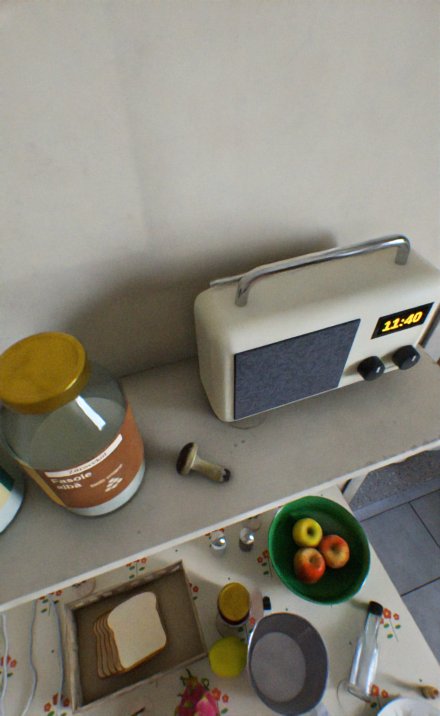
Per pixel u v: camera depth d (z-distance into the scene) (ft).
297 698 2.416
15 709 2.467
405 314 1.287
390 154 1.332
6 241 1.099
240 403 1.325
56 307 1.310
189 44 0.921
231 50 0.959
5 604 1.122
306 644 2.504
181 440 1.456
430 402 1.548
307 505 3.142
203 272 1.418
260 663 2.598
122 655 2.458
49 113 0.923
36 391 0.883
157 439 1.460
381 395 1.574
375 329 1.292
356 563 2.896
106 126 0.982
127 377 1.656
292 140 1.177
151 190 1.138
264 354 1.171
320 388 1.443
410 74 1.157
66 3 0.801
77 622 2.755
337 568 2.935
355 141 1.252
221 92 1.017
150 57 0.913
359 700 2.471
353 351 1.348
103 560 1.190
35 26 0.809
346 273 1.273
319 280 1.252
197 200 1.209
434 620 4.795
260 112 1.087
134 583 2.921
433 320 2.232
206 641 2.682
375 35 1.047
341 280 1.250
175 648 2.649
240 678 2.551
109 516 1.277
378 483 5.940
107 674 2.497
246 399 1.320
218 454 1.416
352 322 1.212
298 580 2.862
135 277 1.333
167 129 1.036
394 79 1.151
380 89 1.158
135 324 1.483
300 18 0.961
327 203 1.388
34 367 0.930
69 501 1.138
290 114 1.119
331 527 3.104
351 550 2.973
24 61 0.842
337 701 2.470
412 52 1.113
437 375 1.636
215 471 1.314
